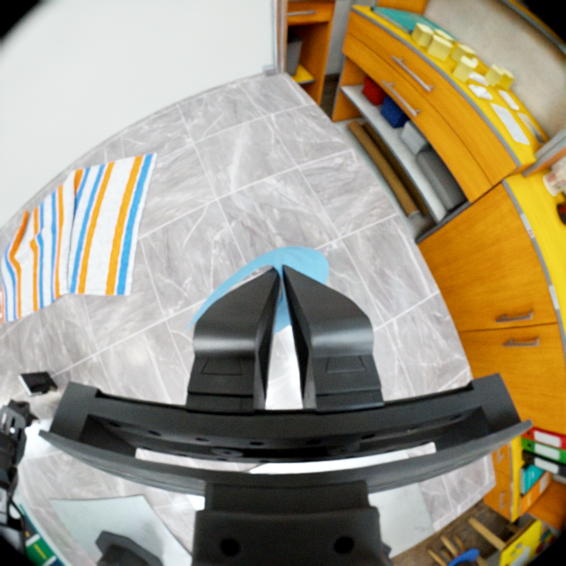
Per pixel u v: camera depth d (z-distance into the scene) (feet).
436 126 2.055
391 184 3.838
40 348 1.303
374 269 1.421
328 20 2.186
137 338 1.338
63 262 1.361
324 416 0.197
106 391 1.271
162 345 1.334
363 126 4.066
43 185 1.560
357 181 1.530
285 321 0.799
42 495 1.024
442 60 1.547
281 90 1.703
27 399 1.216
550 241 1.459
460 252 2.605
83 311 1.362
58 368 1.283
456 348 1.333
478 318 2.622
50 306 1.364
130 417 0.188
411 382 1.299
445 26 1.707
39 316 1.348
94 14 0.585
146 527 1.048
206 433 0.184
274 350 1.336
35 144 1.161
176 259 1.427
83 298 1.378
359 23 1.936
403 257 1.436
